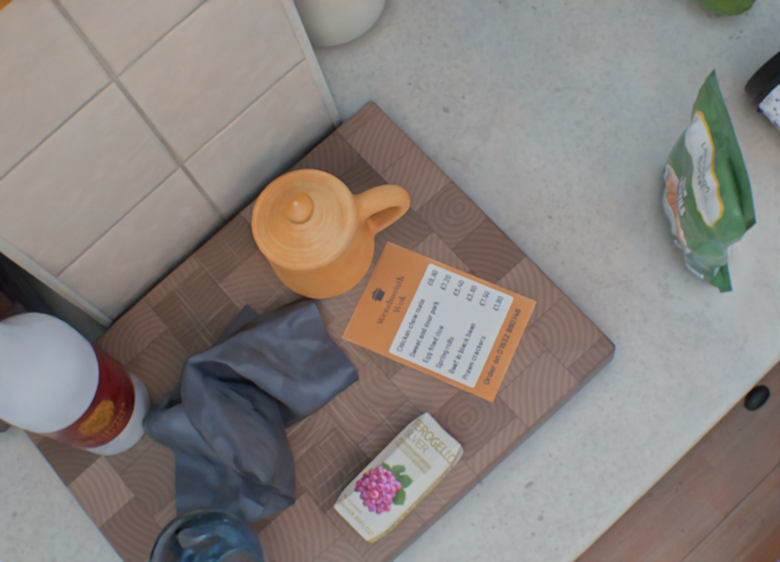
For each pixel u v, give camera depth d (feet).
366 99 3.559
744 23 3.490
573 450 3.185
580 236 3.357
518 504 3.161
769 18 3.486
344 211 3.004
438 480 3.002
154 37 2.519
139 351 3.269
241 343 3.054
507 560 3.121
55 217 2.754
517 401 3.107
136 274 3.254
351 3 3.418
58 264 2.919
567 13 3.566
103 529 3.134
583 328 3.142
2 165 2.457
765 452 6.020
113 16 2.365
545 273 3.338
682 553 5.923
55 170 2.615
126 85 2.578
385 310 3.215
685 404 3.185
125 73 2.543
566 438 3.197
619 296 3.294
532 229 3.380
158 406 3.096
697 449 6.068
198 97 2.825
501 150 3.461
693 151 2.952
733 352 3.210
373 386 3.163
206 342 3.254
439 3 3.626
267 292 3.275
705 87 2.876
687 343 3.233
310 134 3.391
